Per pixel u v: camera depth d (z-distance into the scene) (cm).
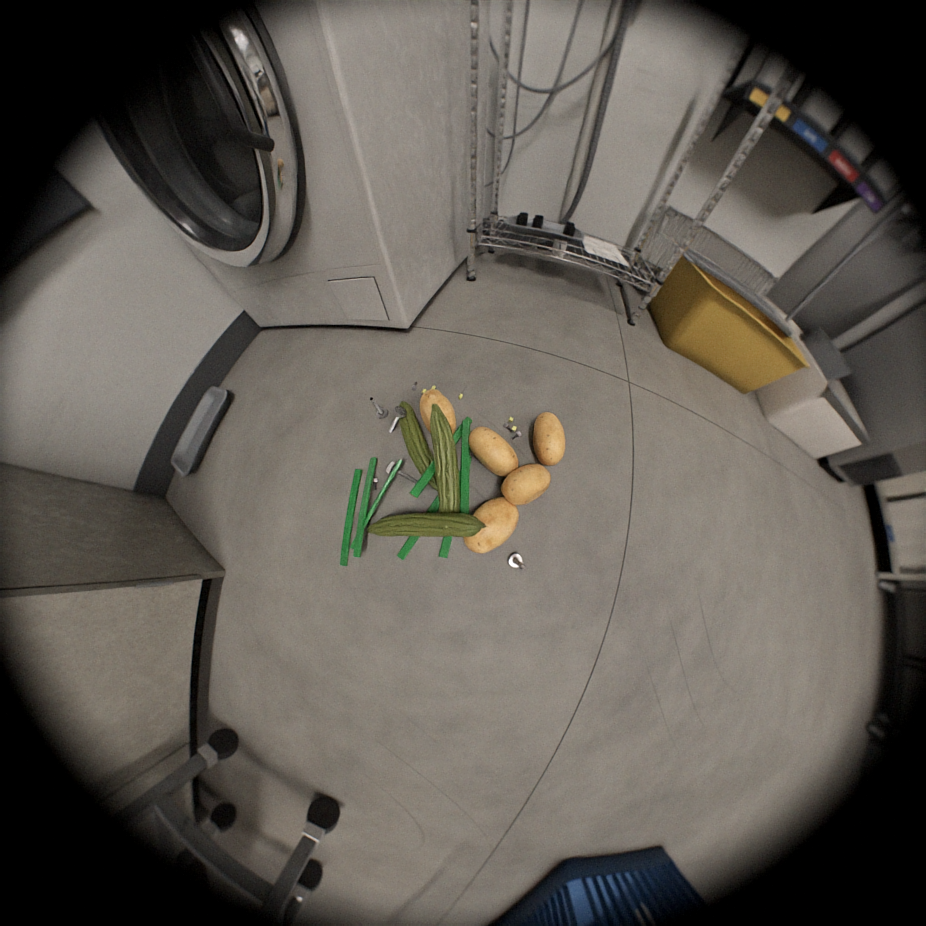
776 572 25.1
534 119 21.9
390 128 11.1
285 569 29.6
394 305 38.5
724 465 36.0
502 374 42.8
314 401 41.3
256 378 45.1
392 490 34.9
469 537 28.4
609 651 25.1
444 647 26.5
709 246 36.2
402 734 20.0
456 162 26.8
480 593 29.6
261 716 17.5
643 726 18.1
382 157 14.0
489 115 24.0
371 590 29.4
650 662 23.3
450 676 24.7
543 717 21.3
